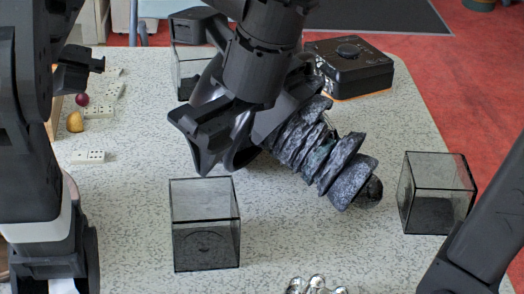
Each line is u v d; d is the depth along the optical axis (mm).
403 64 1164
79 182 836
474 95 2581
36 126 399
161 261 723
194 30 577
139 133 939
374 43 2949
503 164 453
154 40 2876
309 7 506
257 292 691
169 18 592
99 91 1037
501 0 3463
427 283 535
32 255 518
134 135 934
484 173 2128
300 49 804
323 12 3220
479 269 503
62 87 706
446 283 523
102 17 2813
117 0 2765
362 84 1040
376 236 773
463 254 505
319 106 776
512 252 477
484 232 484
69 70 709
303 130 770
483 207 475
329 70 1033
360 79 1032
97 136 928
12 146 359
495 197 464
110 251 732
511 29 3190
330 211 810
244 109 571
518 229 464
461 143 2277
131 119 970
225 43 582
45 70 355
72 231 524
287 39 526
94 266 558
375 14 3233
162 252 736
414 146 941
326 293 618
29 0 323
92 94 1028
